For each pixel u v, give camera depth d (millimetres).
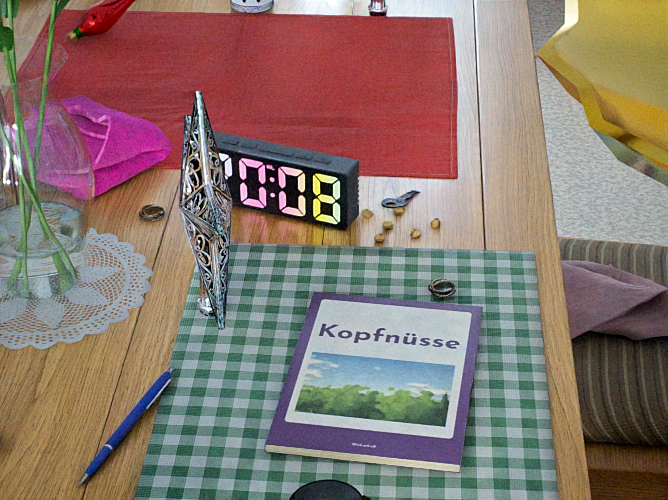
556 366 1198
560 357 1208
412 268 1317
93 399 1164
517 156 1501
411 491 1067
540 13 3695
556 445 1114
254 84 1642
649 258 1833
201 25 1781
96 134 1482
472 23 1787
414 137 1532
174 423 1133
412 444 1098
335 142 1524
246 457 1099
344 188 1354
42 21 1797
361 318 1238
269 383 1176
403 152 1506
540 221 1392
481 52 1715
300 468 1089
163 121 1567
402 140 1526
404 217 1399
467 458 1097
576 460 1099
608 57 173
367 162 1488
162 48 1725
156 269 1324
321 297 1265
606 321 1678
